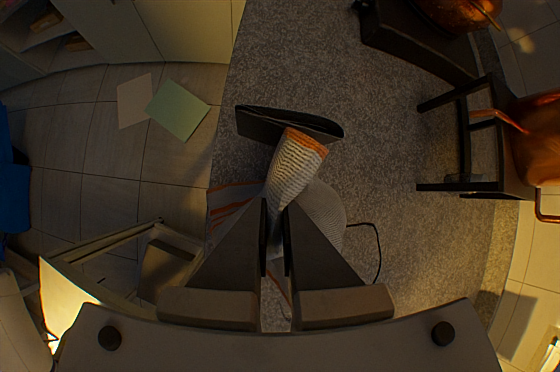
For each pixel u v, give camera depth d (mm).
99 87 988
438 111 336
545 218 129
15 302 109
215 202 260
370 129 308
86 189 980
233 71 275
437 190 273
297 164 98
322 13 300
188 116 1067
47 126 901
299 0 293
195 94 1102
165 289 55
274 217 97
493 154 373
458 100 341
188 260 858
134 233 740
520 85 279
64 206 941
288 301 206
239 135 277
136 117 1037
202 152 1109
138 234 768
